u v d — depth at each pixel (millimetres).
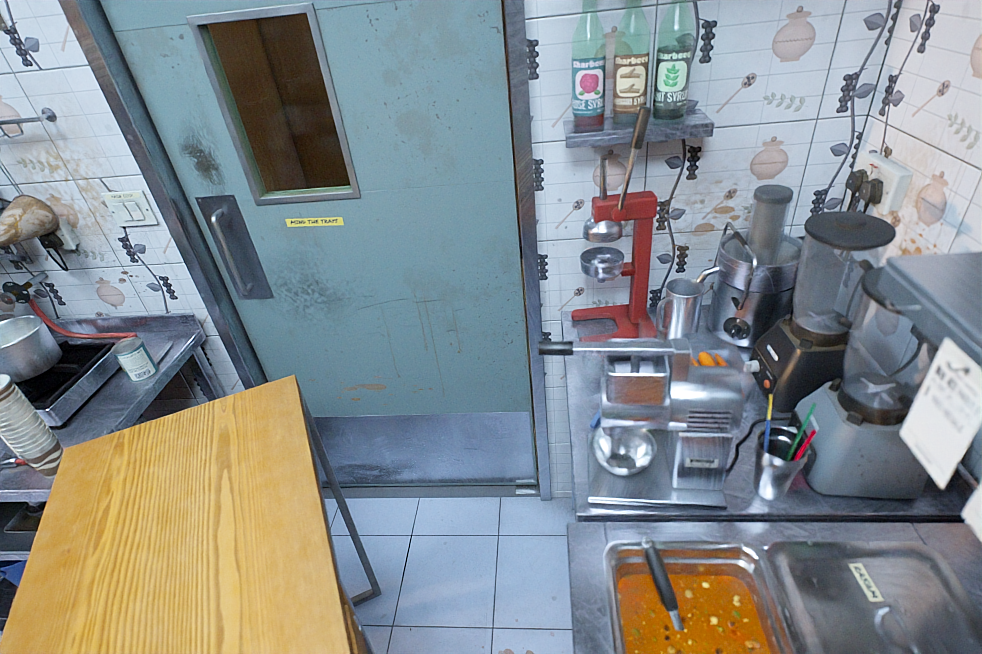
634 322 1450
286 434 1147
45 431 1190
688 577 936
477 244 1563
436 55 1284
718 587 917
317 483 1041
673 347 883
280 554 909
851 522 972
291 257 1631
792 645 775
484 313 1700
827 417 973
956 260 618
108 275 1648
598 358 1385
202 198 1537
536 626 1721
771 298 1257
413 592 1855
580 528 965
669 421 919
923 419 566
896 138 1150
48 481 1223
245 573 887
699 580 930
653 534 941
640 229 1295
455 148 1407
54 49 1284
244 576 883
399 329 1759
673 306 1357
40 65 1307
